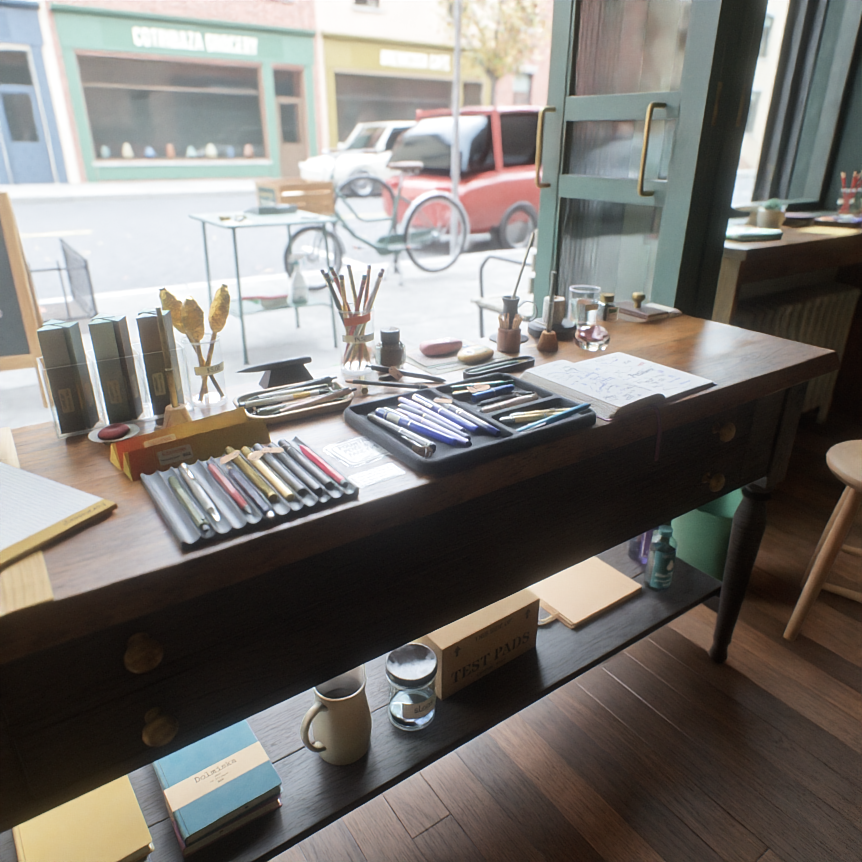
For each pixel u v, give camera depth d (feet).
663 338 4.321
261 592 2.322
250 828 3.178
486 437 2.820
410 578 2.739
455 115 19.527
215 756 3.393
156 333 2.895
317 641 2.553
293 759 3.533
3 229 9.096
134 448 2.584
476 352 3.791
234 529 2.128
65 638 1.838
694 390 3.401
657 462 3.518
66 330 2.697
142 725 2.227
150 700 2.211
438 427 2.827
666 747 4.370
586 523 3.330
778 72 9.587
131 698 2.167
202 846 3.088
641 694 4.785
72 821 2.995
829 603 5.753
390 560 2.631
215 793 3.202
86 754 2.142
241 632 2.331
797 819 3.913
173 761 3.363
